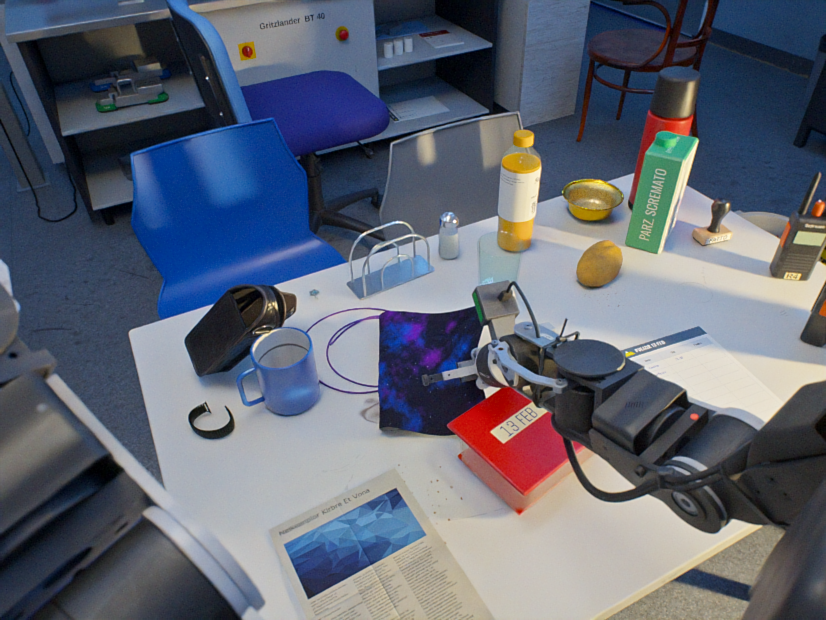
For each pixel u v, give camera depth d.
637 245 1.127
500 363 0.661
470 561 0.695
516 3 2.928
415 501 0.753
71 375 1.977
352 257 2.414
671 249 1.129
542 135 3.163
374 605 0.661
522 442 0.732
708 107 3.355
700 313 0.995
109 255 2.477
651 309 1.006
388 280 1.080
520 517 0.734
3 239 2.590
